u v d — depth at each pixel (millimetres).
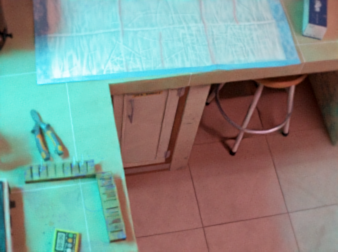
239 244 2596
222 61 1967
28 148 1753
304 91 3023
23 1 2017
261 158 2812
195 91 2141
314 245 2626
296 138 2884
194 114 2294
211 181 2730
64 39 1949
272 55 2004
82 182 1719
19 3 2011
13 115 1801
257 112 2933
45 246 1616
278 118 2928
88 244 1632
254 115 2923
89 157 1759
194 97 2178
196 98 2188
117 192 1715
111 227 1634
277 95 2993
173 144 2492
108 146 1783
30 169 1693
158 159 2595
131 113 2122
